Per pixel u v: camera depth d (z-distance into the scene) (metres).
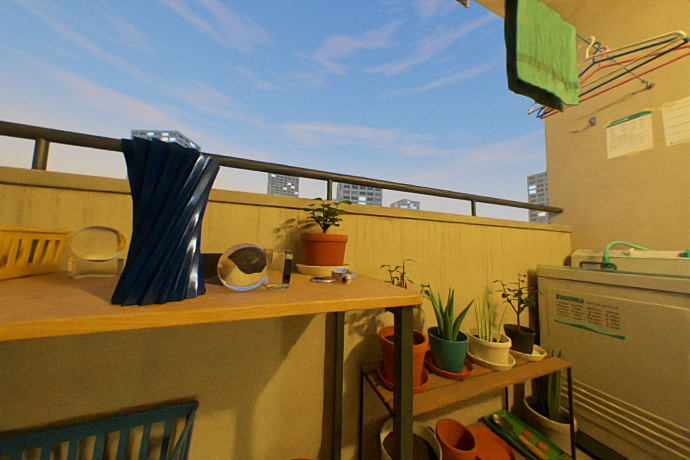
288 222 0.697
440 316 0.730
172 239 0.274
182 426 0.565
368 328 0.775
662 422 0.707
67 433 0.446
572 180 1.292
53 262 0.466
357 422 0.738
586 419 0.876
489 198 1.092
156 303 0.253
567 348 0.941
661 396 0.712
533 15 0.664
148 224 0.265
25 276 0.413
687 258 0.870
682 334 0.681
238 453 0.606
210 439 0.585
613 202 1.131
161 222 0.268
